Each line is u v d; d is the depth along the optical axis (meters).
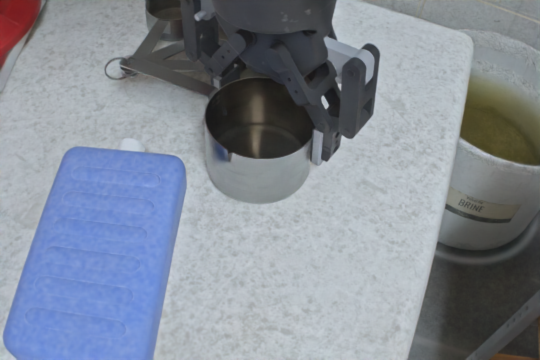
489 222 1.281
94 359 0.295
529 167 1.102
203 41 0.391
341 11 0.554
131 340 0.302
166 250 0.345
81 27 0.519
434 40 0.537
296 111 0.418
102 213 0.352
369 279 0.374
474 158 1.139
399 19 0.554
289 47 0.324
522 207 1.238
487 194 1.201
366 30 0.538
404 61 0.513
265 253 0.382
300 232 0.394
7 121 0.441
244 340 0.343
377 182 0.424
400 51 0.522
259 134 0.443
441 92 0.491
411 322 0.361
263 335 0.346
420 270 0.383
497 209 1.235
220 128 0.429
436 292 1.329
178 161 0.382
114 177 0.368
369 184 0.423
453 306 1.308
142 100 0.462
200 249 0.381
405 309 0.363
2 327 0.334
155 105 0.459
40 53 0.494
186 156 0.428
